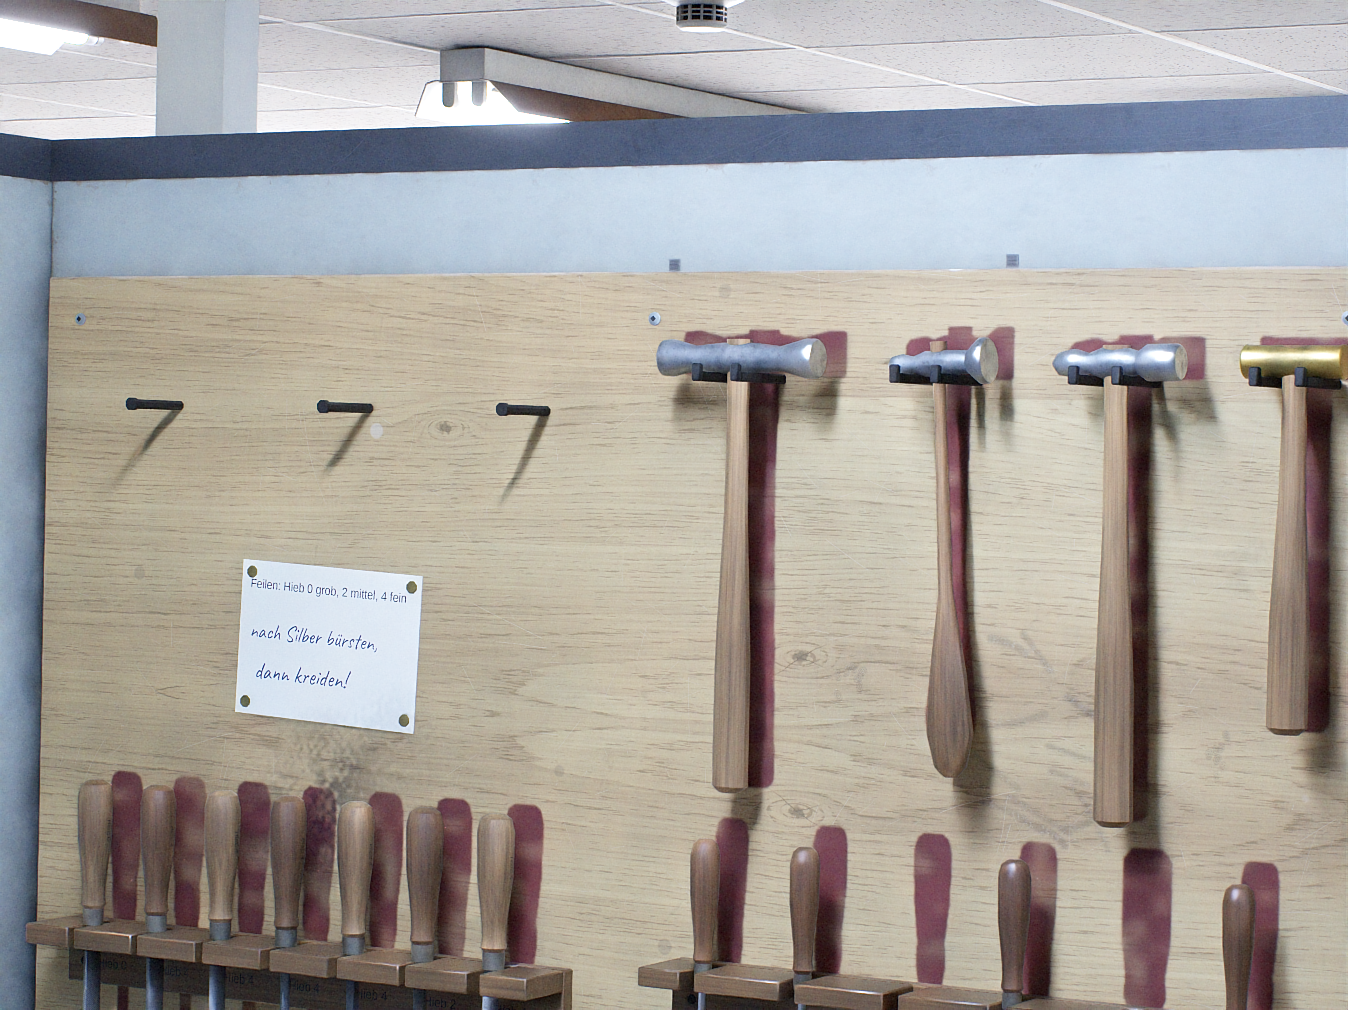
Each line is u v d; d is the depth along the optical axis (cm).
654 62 605.9
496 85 585.6
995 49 576.0
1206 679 201.5
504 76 592.3
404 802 229.9
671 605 219.6
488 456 226.6
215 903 232.6
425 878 223.9
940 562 206.2
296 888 230.0
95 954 239.0
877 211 215.0
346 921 227.2
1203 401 201.6
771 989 209.7
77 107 712.0
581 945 223.0
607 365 222.0
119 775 242.0
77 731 244.0
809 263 217.4
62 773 244.7
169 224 242.9
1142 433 203.5
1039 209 209.4
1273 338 199.4
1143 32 547.4
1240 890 196.2
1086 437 205.3
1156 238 205.6
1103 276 204.8
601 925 222.2
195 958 231.6
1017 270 207.6
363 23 562.3
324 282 233.2
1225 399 200.9
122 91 676.2
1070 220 208.4
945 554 206.0
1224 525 201.0
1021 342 207.4
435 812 224.4
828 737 214.0
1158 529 203.0
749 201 219.5
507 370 225.8
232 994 235.6
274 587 235.2
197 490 238.6
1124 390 200.3
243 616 236.5
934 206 213.0
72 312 244.2
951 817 209.8
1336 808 197.6
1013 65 598.5
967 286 209.2
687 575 219.0
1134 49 571.7
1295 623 194.7
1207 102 204.0
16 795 246.7
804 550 214.8
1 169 243.6
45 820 245.4
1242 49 569.6
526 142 227.9
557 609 223.9
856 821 213.0
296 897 230.1
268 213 238.5
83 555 243.7
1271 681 195.4
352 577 231.9
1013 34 555.0
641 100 630.9
